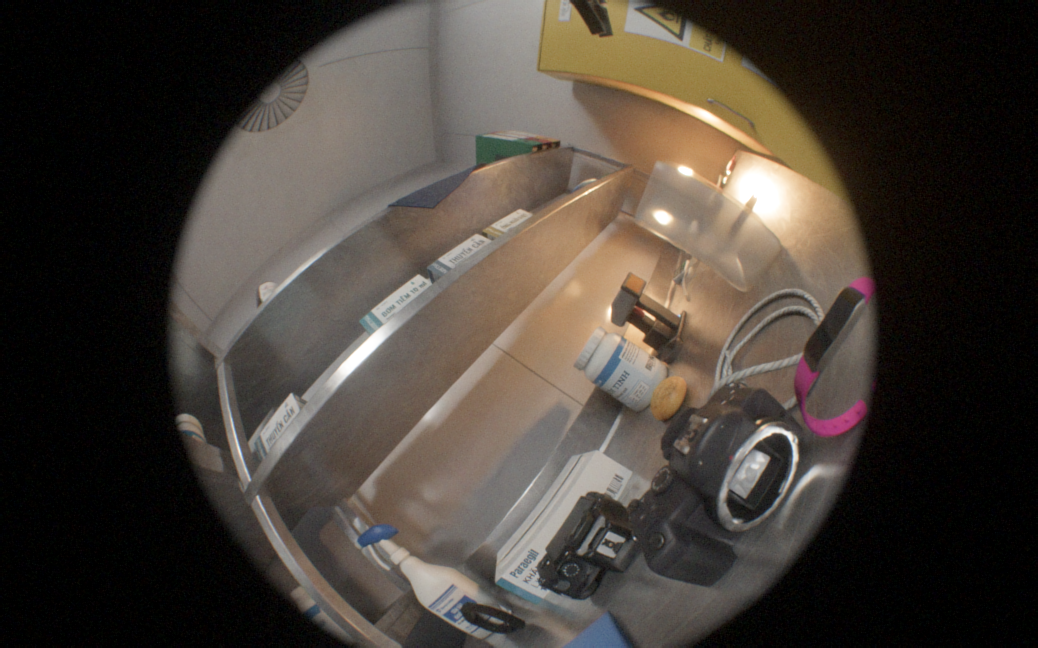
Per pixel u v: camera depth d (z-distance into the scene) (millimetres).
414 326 310
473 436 546
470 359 539
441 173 1428
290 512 256
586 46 311
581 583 134
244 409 331
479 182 633
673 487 101
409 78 806
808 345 51
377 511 407
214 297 538
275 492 159
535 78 743
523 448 539
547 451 538
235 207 464
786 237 152
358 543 223
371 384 286
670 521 82
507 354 678
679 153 694
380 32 361
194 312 404
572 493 274
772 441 78
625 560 138
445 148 1426
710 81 215
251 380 295
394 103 892
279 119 386
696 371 294
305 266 345
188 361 139
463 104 1049
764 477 70
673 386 293
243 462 141
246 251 663
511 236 401
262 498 131
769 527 51
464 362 519
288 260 882
